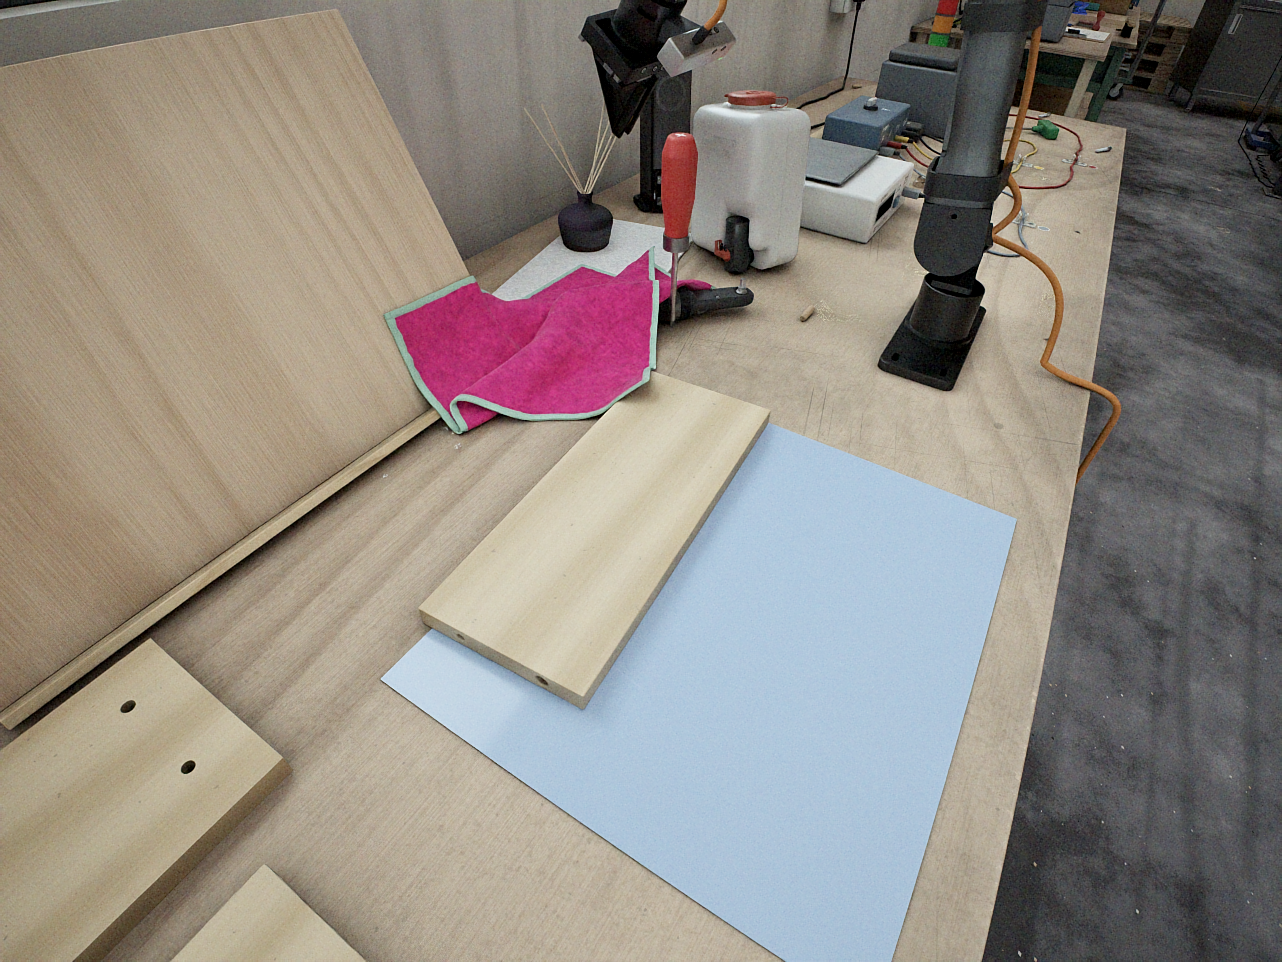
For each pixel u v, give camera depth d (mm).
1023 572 462
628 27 635
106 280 389
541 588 419
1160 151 4272
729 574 453
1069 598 1444
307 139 484
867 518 496
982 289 651
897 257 852
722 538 477
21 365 358
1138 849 1052
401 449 540
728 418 556
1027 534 490
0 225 350
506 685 386
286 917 281
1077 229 958
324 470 494
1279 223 3352
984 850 325
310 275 486
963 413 601
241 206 449
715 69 1179
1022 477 538
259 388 459
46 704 364
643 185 941
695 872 314
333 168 499
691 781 347
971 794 346
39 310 364
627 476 499
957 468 544
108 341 390
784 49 1394
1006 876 1023
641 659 401
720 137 727
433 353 565
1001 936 959
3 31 389
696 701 382
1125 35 2666
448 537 471
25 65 356
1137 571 1507
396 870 311
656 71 675
